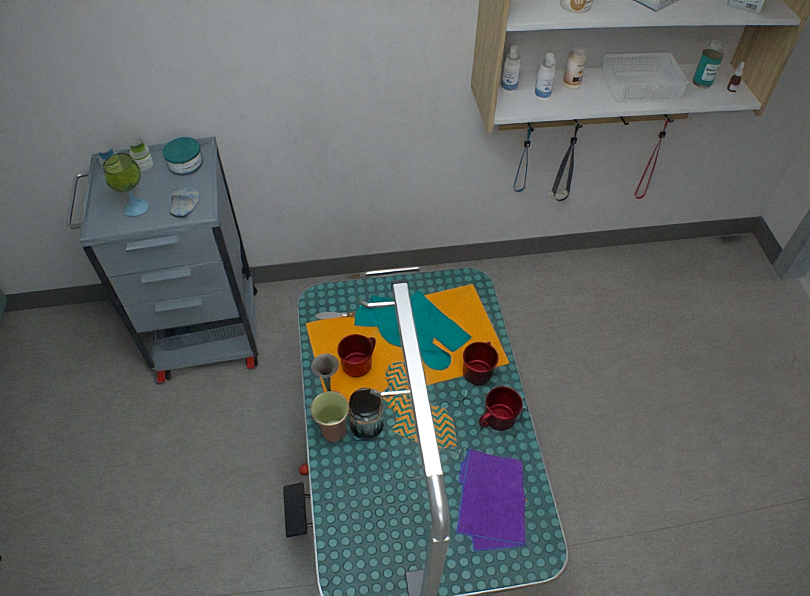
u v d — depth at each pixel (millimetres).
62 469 2376
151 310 2264
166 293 2211
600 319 2823
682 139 2591
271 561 2203
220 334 2593
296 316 2810
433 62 2155
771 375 2664
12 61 1897
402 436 1622
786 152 2732
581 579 2180
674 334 2781
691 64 2291
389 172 2517
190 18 1899
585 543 2253
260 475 2387
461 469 1565
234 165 2375
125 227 1992
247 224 2622
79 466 2386
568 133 2487
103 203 2052
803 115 2568
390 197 2623
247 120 2228
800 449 2463
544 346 2738
